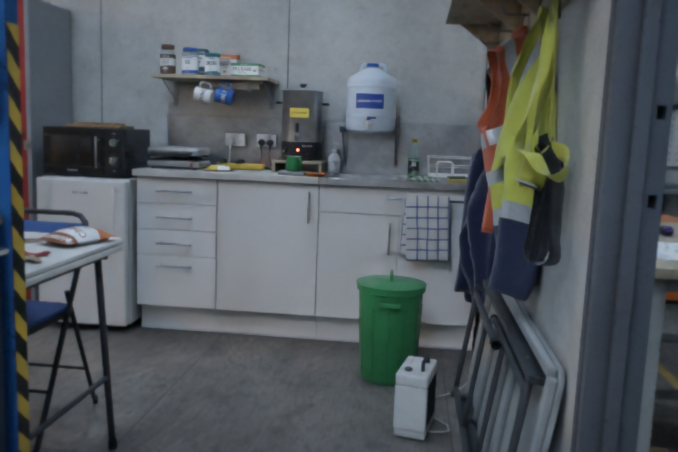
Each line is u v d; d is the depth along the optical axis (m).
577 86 1.618
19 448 1.597
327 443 2.430
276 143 3.927
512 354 1.919
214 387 2.912
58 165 3.588
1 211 1.517
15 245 1.537
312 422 2.600
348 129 3.656
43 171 3.781
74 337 3.515
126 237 3.552
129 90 4.009
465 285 3.123
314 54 3.857
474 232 2.997
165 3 3.915
